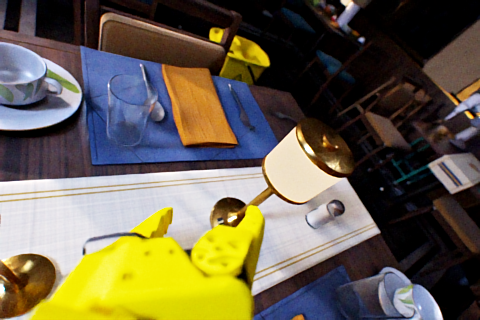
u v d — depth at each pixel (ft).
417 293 1.660
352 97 11.313
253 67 5.653
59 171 1.078
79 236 0.972
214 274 0.247
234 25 2.353
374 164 9.072
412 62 9.318
